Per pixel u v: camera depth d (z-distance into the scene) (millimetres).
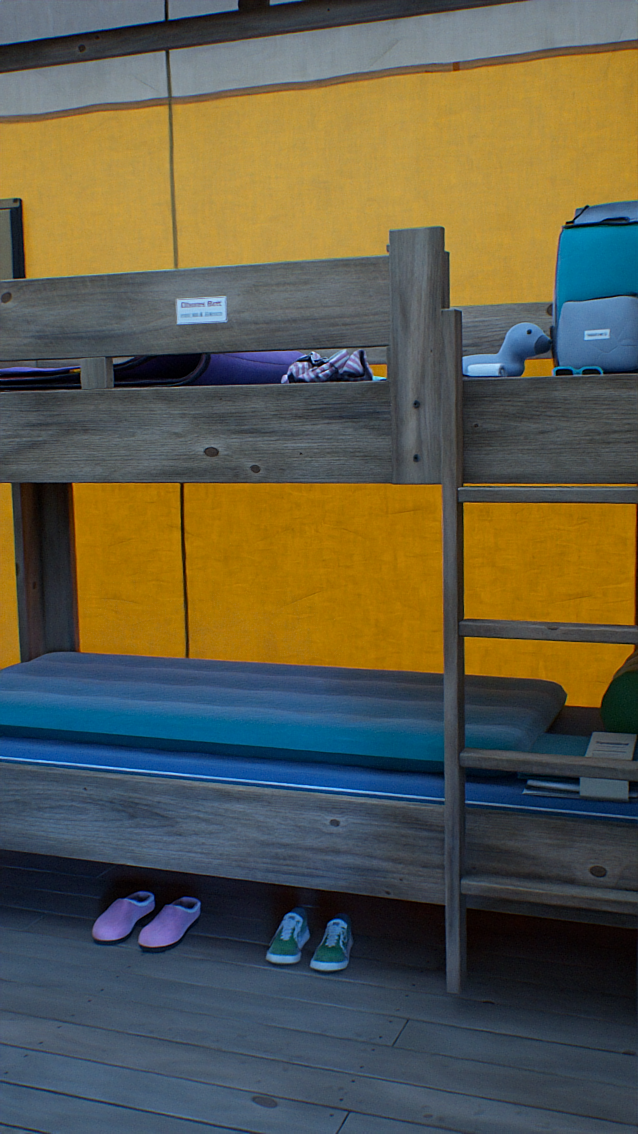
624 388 2162
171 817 2597
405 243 2238
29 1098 2111
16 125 3618
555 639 2204
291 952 2595
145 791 2612
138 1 3440
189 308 2442
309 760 2568
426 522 3323
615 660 3186
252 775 2576
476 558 3290
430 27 3156
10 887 3063
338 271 2324
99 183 3541
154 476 2512
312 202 3337
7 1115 2061
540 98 3081
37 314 2567
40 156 3611
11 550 3806
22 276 3653
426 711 2685
